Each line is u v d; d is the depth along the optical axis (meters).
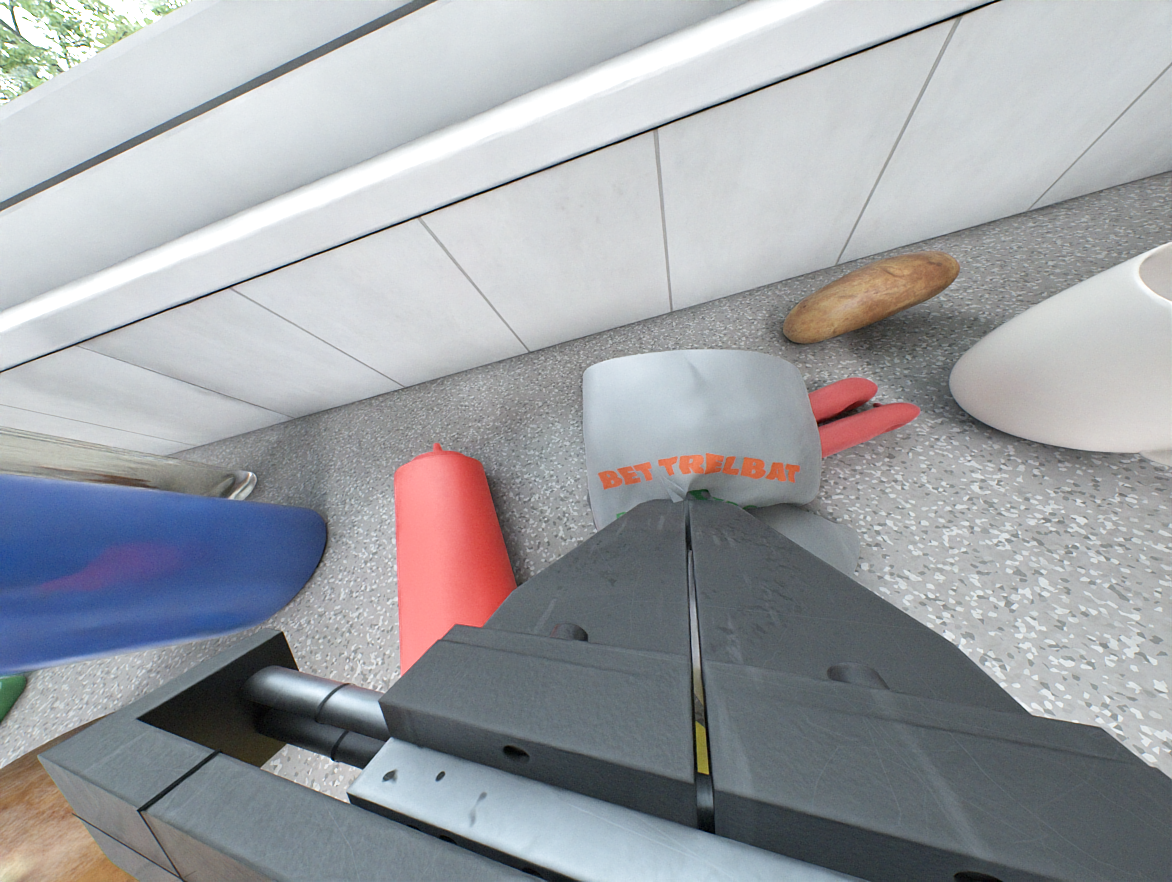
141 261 0.235
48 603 0.130
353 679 0.173
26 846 0.112
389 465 0.269
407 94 0.224
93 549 0.142
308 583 0.219
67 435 0.318
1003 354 0.134
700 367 0.134
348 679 0.174
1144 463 0.140
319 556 0.226
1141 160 0.224
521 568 0.186
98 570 0.141
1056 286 0.204
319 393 0.319
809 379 0.211
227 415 0.329
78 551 0.138
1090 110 0.189
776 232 0.232
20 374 0.243
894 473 0.164
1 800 0.121
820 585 0.056
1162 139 0.213
